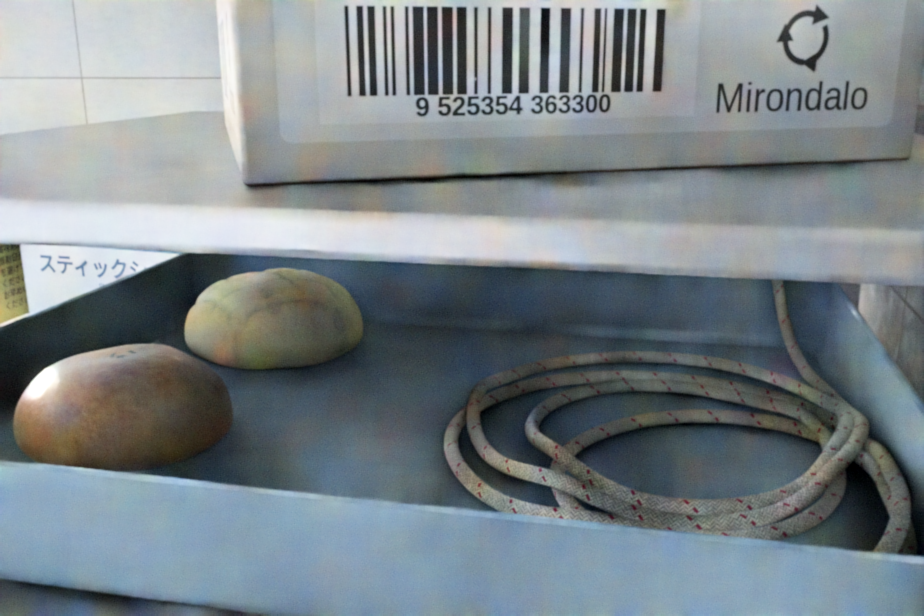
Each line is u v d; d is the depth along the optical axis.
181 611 0.283
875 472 0.354
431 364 0.498
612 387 0.451
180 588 0.280
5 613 0.282
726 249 0.194
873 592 0.231
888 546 0.296
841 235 0.189
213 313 0.466
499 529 0.250
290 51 0.242
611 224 0.199
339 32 0.245
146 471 0.371
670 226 0.196
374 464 0.377
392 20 0.247
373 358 0.508
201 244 0.221
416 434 0.406
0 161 0.314
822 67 0.286
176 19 1.092
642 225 0.197
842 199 0.226
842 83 0.290
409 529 0.256
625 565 0.245
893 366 0.366
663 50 0.271
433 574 0.259
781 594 0.237
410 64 0.252
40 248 0.755
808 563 0.233
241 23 0.237
